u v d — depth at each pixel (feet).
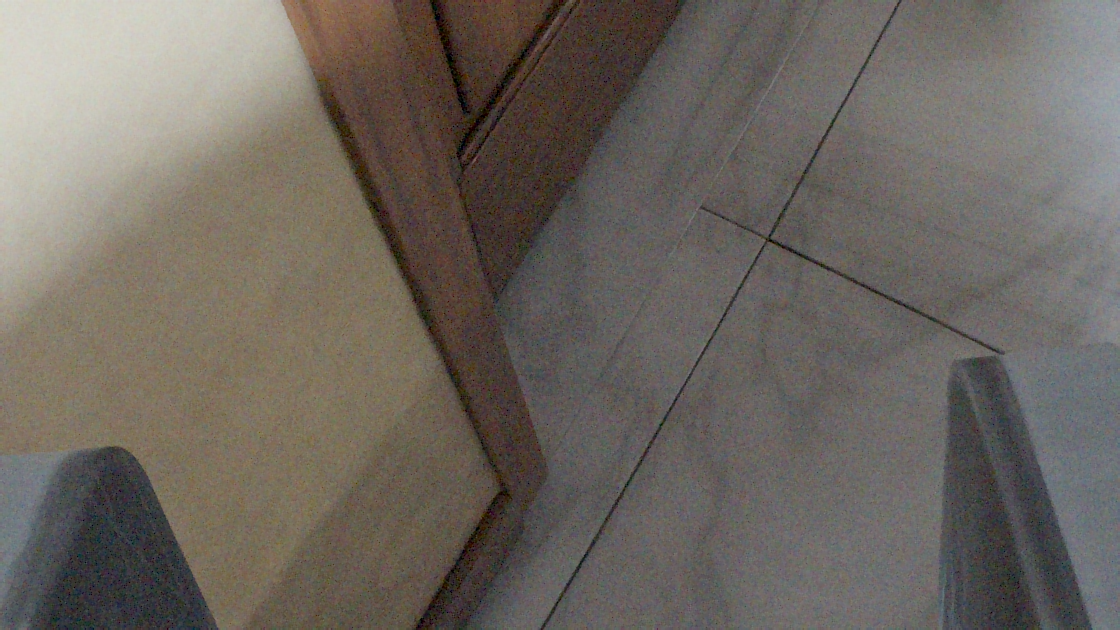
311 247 1.900
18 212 1.295
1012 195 3.887
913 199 3.912
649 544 3.621
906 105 4.027
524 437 3.306
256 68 1.564
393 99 1.869
